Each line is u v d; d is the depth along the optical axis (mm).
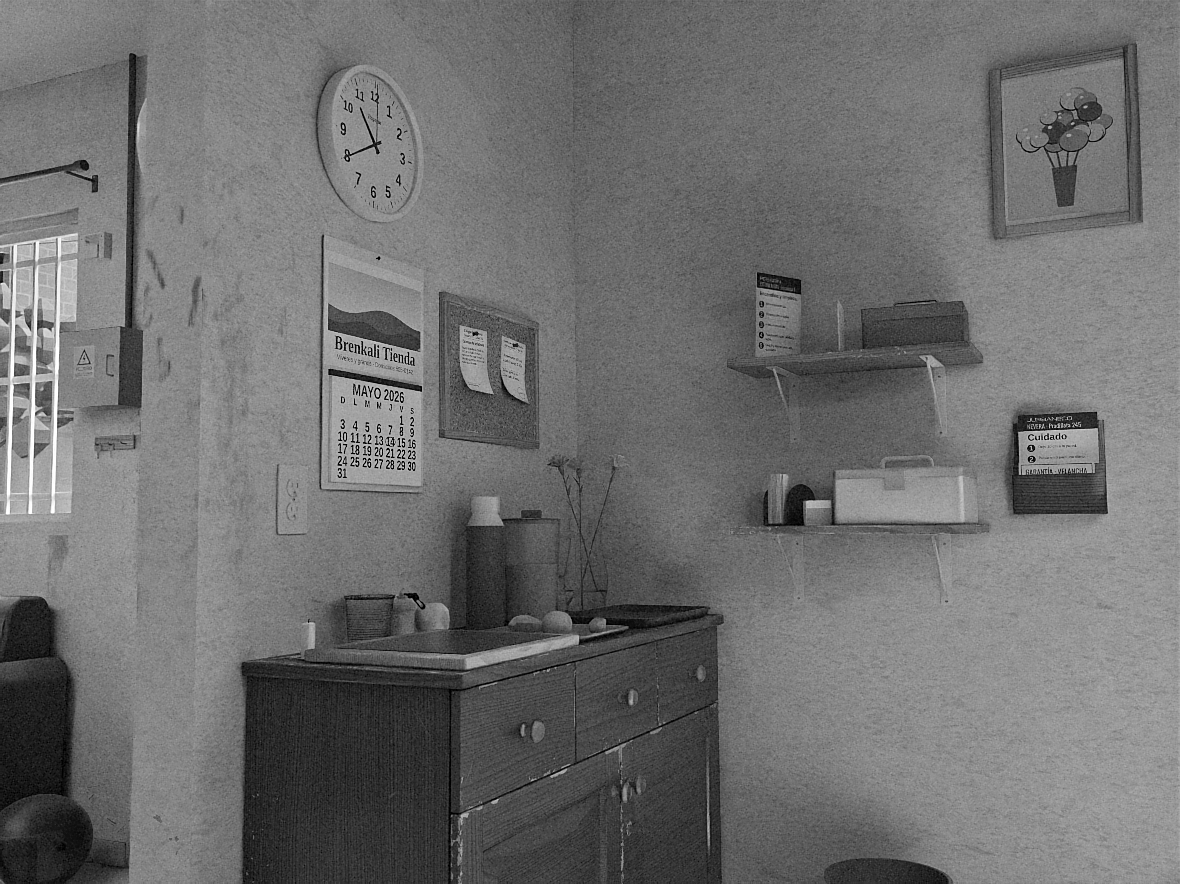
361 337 2003
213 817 1653
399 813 1581
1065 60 2311
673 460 2665
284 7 1865
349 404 1955
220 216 1712
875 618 2434
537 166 2653
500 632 1921
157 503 1684
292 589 1823
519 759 1692
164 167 1721
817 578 2495
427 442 2190
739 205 2632
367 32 2069
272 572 1783
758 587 2554
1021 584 2310
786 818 2493
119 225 3540
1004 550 2328
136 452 3447
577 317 2803
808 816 2472
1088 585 2255
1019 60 2378
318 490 1891
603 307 2773
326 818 1636
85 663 3484
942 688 2365
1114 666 2226
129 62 3521
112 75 3595
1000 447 2344
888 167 2484
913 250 2448
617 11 2808
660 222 2719
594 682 1935
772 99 2613
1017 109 2359
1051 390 2308
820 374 2521
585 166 2820
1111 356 2263
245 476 1737
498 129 2493
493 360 2408
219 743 1668
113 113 3583
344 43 2006
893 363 2361
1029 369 2329
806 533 2300
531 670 1712
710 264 2655
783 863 2490
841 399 2497
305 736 1662
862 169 2509
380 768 1600
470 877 1557
